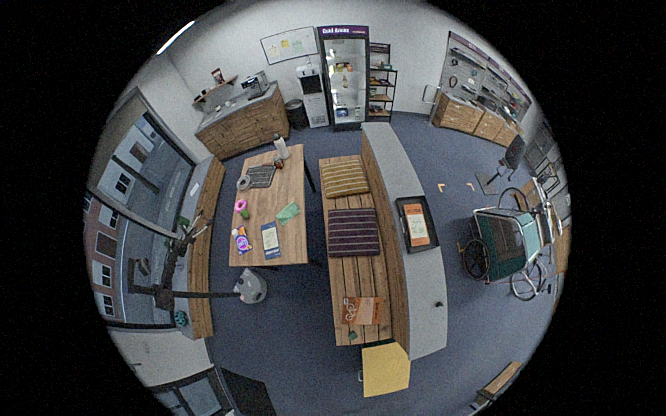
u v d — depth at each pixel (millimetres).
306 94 1666
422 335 546
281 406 911
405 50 985
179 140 1285
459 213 1539
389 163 904
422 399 715
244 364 1199
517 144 590
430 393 733
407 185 837
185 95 1035
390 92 1870
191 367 755
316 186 1897
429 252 693
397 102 2058
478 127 1682
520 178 1485
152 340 447
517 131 1111
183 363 679
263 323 1406
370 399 898
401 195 820
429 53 874
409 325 585
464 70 830
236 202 1074
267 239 929
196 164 1864
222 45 624
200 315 1224
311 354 1240
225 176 2241
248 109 1540
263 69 1324
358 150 2031
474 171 1713
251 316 1443
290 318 1409
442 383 760
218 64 924
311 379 1108
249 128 1858
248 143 2134
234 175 2203
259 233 958
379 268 1069
